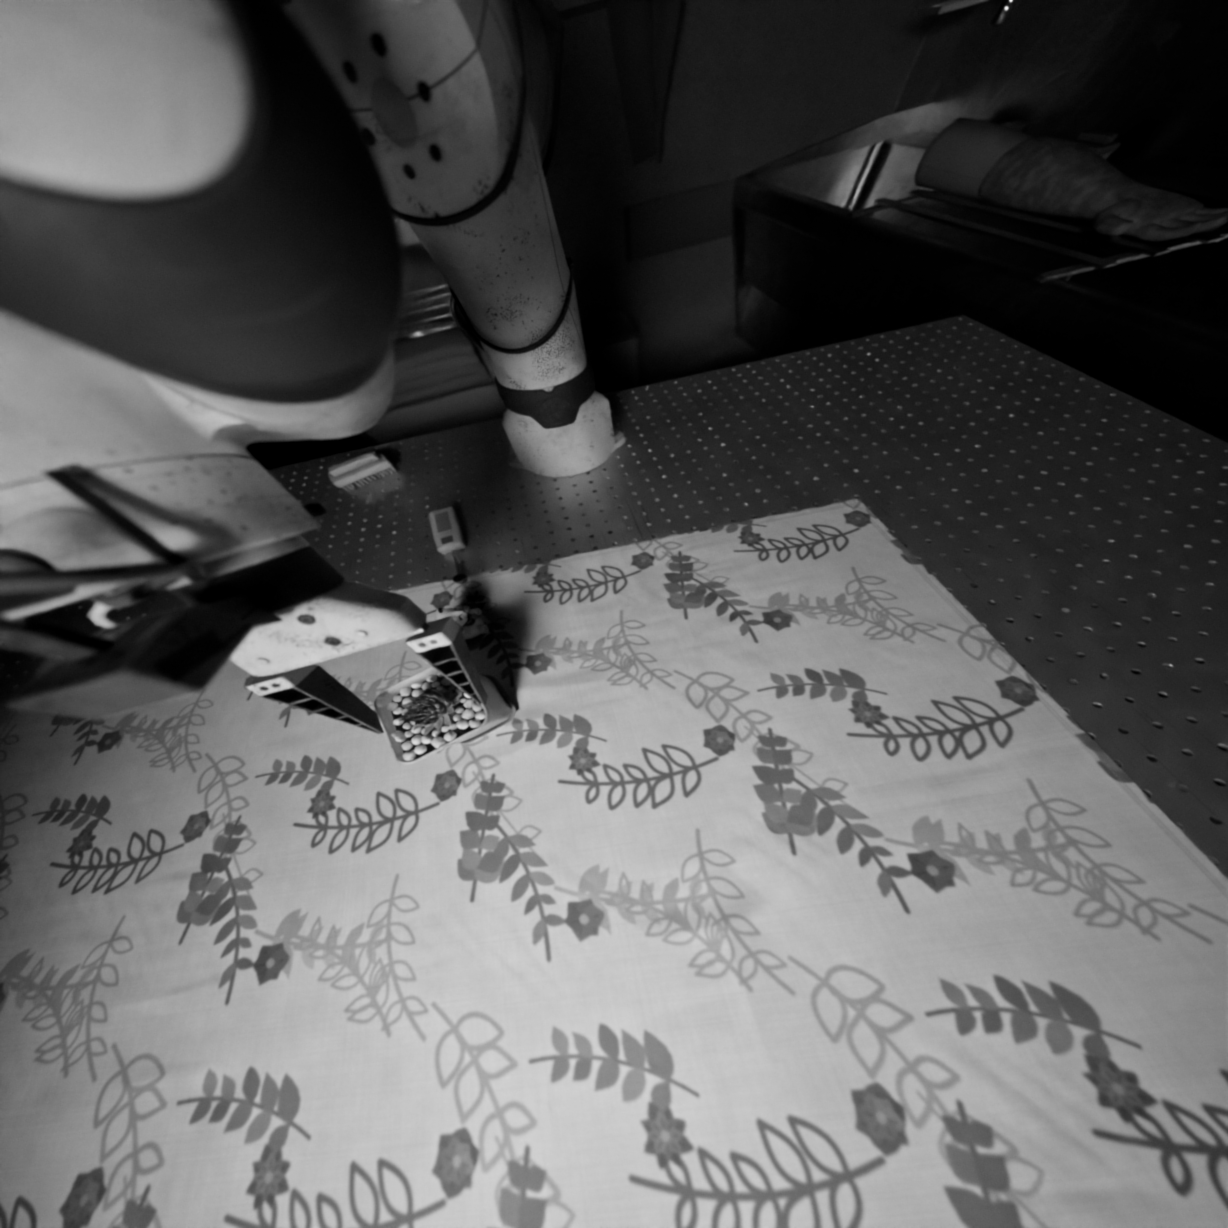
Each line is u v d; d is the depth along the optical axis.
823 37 0.885
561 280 0.285
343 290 0.080
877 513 0.384
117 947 0.279
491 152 0.181
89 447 0.112
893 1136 0.185
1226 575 0.301
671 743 0.296
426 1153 0.204
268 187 0.062
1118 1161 0.172
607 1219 0.185
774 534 0.389
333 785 0.319
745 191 0.985
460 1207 0.193
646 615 0.361
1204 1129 0.173
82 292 0.063
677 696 0.315
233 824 0.314
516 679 0.346
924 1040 0.199
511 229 0.227
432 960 0.247
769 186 0.922
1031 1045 0.193
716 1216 0.180
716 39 0.858
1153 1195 0.167
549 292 0.285
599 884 0.256
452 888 0.267
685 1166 0.189
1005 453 0.400
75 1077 0.243
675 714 0.308
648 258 1.253
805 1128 0.190
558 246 0.262
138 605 0.481
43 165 0.051
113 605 0.129
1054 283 0.519
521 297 0.279
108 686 0.103
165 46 0.051
